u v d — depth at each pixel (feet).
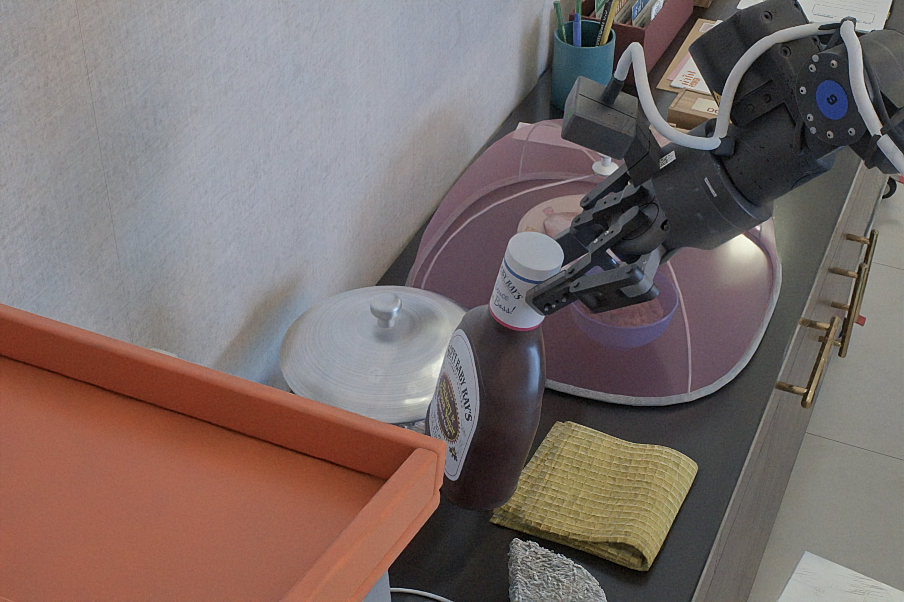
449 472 3.533
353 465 1.506
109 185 3.355
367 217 4.901
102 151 3.291
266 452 1.527
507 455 3.399
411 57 4.899
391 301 4.076
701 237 2.932
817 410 8.735
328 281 4.727
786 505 8.085
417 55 4.946
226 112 3.789
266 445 1.540
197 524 1.396
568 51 5.906
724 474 4.337
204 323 3.982
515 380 3.296
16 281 3.111
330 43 4.273
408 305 4.220
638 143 2.885
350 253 4.842
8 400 1.569
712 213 2.883
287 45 4.017
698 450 4.421
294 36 4.042
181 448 1.517
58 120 3.102
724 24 2.814
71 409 1.565
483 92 5.704
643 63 2.772
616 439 4.404
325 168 4.472
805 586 3.848
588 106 2.854
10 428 1.518
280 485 1.473
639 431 4.487
